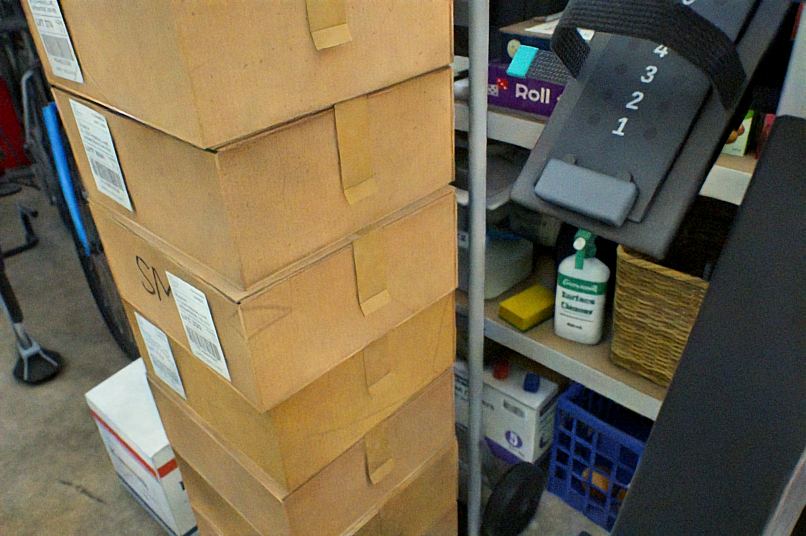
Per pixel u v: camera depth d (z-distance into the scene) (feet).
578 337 4.043
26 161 10.779
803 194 1.206
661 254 1.368
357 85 2.348
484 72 2.722
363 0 2.237
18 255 8.266
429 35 2.521
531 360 4.959
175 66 1.913
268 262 2.342
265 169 2.195
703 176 1.362
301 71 2.155
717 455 1.339
